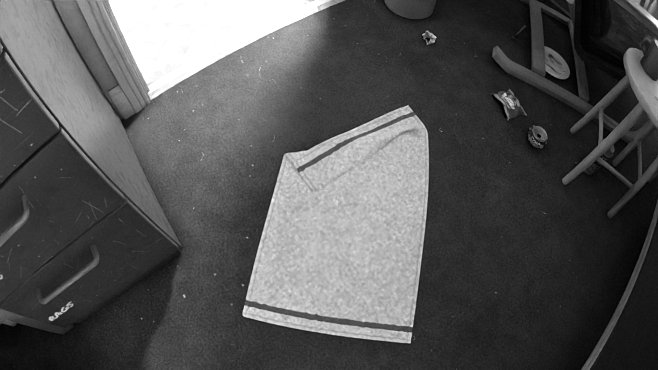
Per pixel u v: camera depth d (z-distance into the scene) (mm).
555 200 909
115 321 740
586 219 877
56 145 355
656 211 673
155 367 694
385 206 899
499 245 850
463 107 1059
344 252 843
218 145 983
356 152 955
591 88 1150
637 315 511
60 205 424
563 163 971
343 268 825
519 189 927
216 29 1221
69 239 485
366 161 958
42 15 430
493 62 1167
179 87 1087
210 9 1286
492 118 1043
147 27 1252
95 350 694
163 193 912
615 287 763
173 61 1146
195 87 1085
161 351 716
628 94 1163
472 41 1216
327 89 1078
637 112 600
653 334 476
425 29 1233
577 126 987
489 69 1148
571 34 1258
